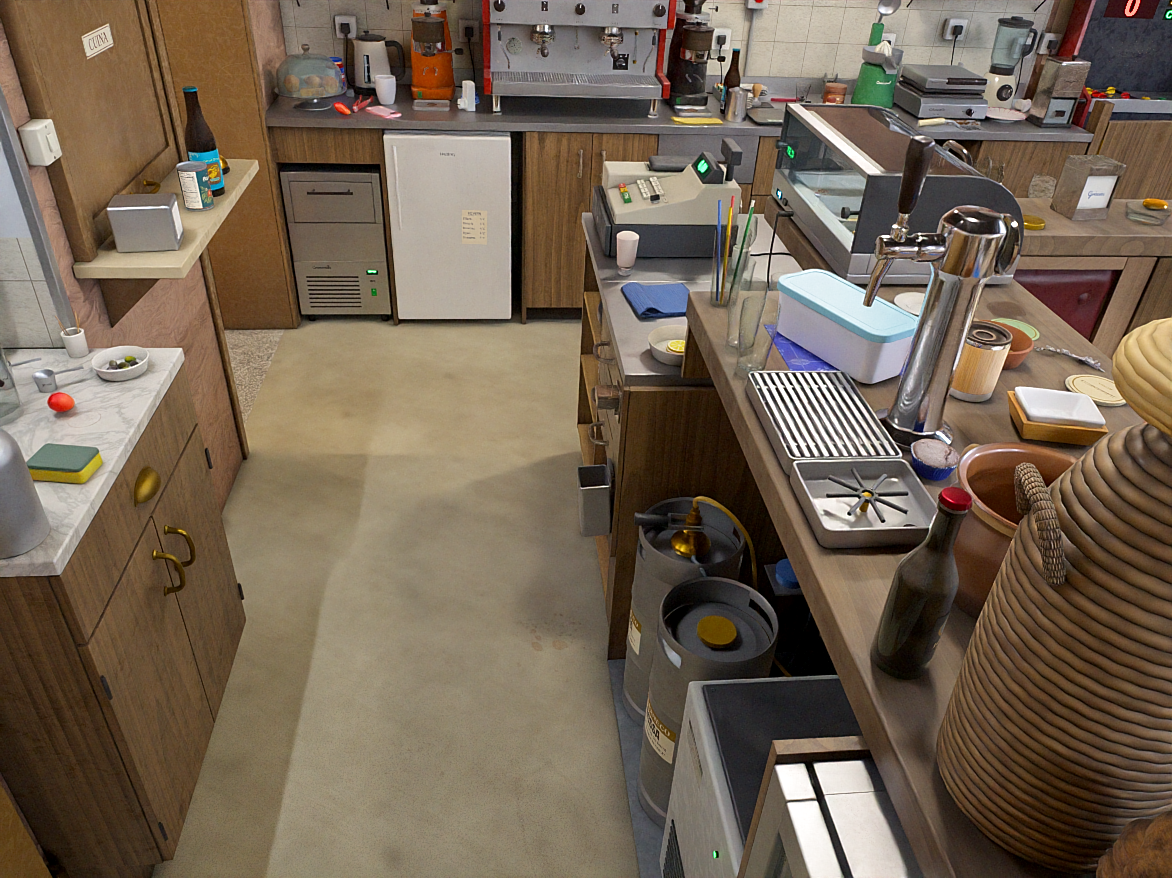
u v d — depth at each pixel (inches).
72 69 70.72
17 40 62.34
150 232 73.24
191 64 125.76
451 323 155.08
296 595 98.19
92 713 58.34
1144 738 25.11
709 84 157.58
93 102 74.37
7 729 58.42
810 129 77.65
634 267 92.29
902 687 36.77
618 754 82.81
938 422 51.71
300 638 92.98
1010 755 28.25
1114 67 158.71
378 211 142.15
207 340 104.92
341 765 80.53
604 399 75.13
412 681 88.90
